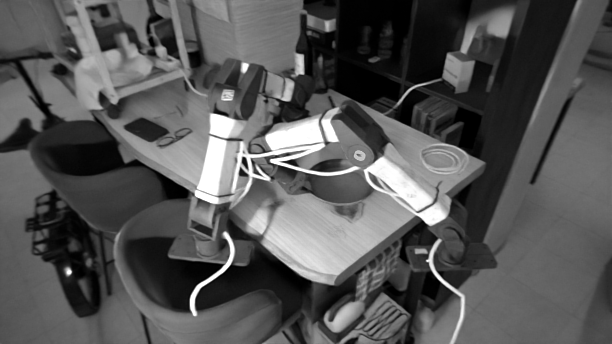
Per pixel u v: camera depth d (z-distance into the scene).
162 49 1.632
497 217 1.946
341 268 0.956
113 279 2.240
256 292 0.994
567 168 2.921
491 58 1.616
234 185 0.945
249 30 1.601
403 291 1.854
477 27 1.514
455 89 1.421
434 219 0.878
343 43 1.730
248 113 0.889
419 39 1.455
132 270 1.018
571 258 2.291
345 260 0.974
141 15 4.262
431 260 0.891
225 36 1.644
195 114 1.536
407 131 1.414
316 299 1.593
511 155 1.653
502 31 1.541
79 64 1.629
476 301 2.085
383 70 1.596
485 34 1.594
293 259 0.981
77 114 3.674
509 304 2.069
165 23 1.809
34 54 2.051
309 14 1.796
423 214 0.889
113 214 1.446
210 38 1.749
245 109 0.874
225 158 0.899
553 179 2.829
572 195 2.698
